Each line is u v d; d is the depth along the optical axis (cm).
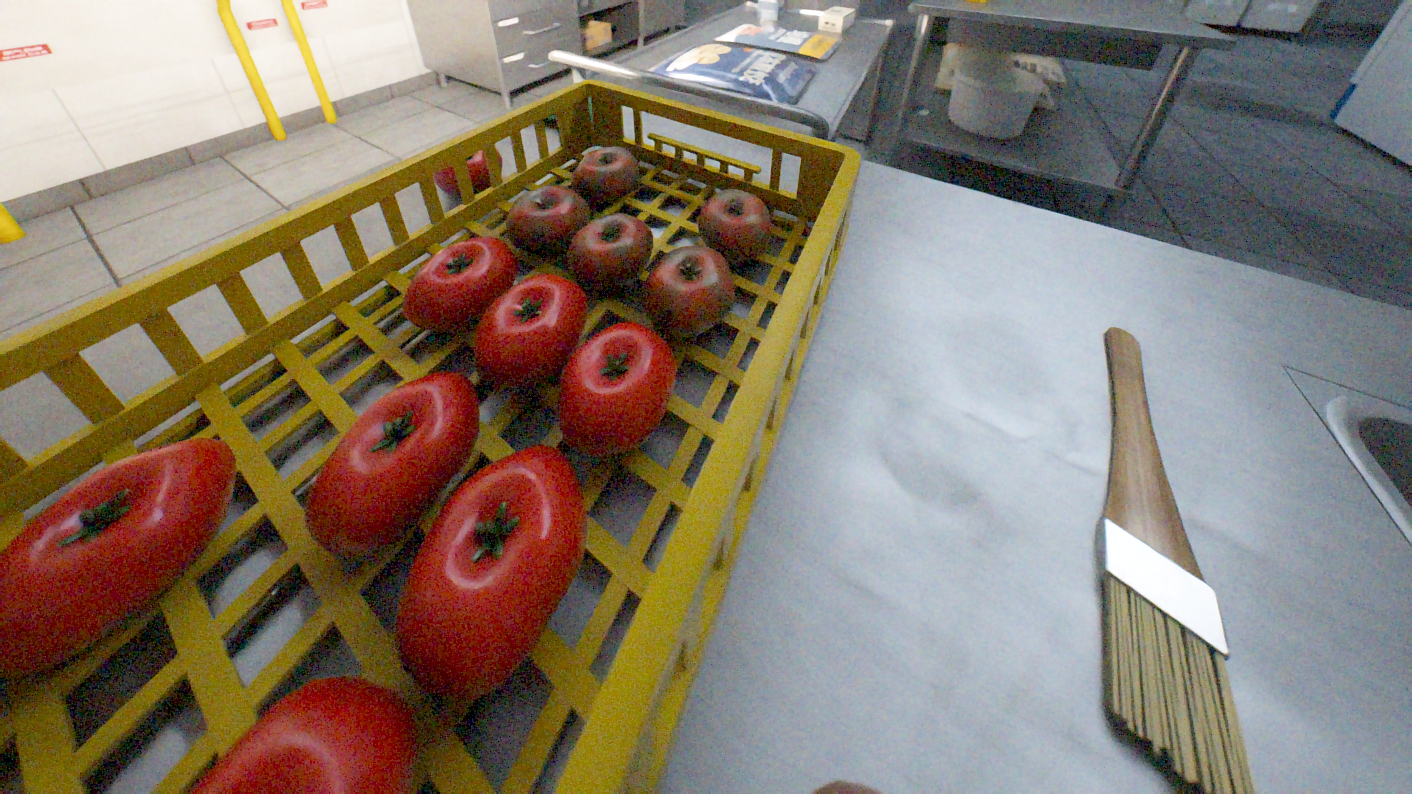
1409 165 164.0
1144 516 19.5
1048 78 163.7
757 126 36.9
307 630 15.9
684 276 27.3
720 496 13.7
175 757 14.0
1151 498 20.1
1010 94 137.5
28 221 122.5
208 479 17.7
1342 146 176.7
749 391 16.7
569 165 44.9
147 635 16.3
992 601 17.5
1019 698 15.3
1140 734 14.3
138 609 15.5
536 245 31.4
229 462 18.8
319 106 177.6
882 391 25.0
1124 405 23.9
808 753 14.2
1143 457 21.6
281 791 11.2
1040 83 141.9
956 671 15.8
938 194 42.4
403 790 11.9
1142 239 37.0
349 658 15.9
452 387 20.7
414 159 31.2
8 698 14.9
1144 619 16.6
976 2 131.7
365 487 17.0
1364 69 183.0
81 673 14.9
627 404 20.1
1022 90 136.3
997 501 20.4
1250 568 18.5
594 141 48.3
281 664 15.2
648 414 20.4
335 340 26.3
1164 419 23.9
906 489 20.8
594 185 36.8
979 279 32.7
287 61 165.7
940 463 21.8
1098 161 133.3
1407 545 19.2
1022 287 32.1
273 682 14.8
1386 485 21.3
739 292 31.2
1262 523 19.8
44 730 13.9
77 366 19.7
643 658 10.7
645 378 21.1
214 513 17.2
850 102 73.5
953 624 16.9
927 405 24.3
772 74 78.2
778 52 101.0
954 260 34.4
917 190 42.9
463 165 35.0
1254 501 20.6
